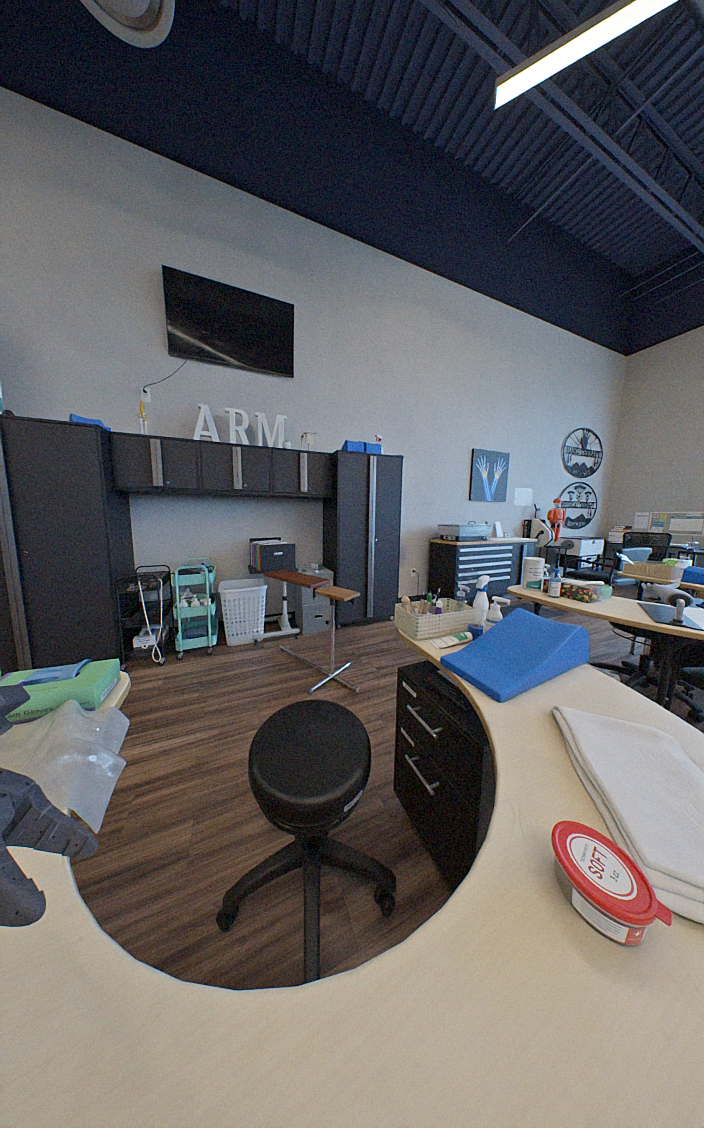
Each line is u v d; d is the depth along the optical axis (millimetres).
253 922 767
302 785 666
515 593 1628
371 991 257
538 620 893
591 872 310
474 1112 205
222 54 2220
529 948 283
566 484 4569
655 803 409
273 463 2429
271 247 2511
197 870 879
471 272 3373
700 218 3403
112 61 1986
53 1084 215
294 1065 222
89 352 2118
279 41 2347
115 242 2103
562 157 3097
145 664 2088
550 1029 239
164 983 261
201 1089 213
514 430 3964
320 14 2220
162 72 2095
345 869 805
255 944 728
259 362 2530
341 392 2918
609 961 275
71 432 1781
